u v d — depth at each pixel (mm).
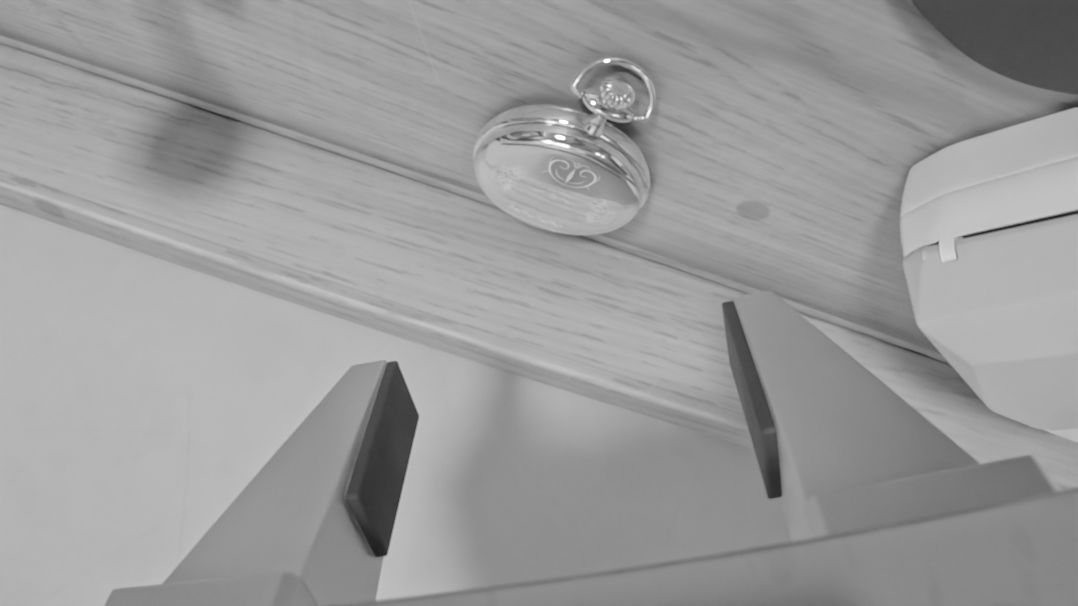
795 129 184
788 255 232
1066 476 260
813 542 61
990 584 54
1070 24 132
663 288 249
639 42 171
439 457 231
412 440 135
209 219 222
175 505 208
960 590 55
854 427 95
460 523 225
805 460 92
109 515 203
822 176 196
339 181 236
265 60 207
